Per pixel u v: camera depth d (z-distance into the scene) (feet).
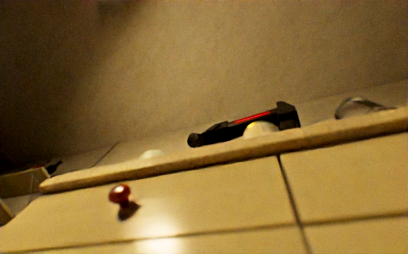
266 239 0.589
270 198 0.720
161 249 0.659
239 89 6.373
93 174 1.171
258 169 0.881
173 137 6.722
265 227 0.635
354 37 5.460
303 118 5.370
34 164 8.330
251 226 0.642
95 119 7.425
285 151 0.950
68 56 6.610
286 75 6.045
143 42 6.159
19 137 8.178
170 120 7.081
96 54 6.475
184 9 5.678
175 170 1.069
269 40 5.731
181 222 0.737
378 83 5.834
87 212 0.953
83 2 5.917
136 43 6.195
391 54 5.513
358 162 0.754
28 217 1.059
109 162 6.376
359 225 0.551
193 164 1.041
